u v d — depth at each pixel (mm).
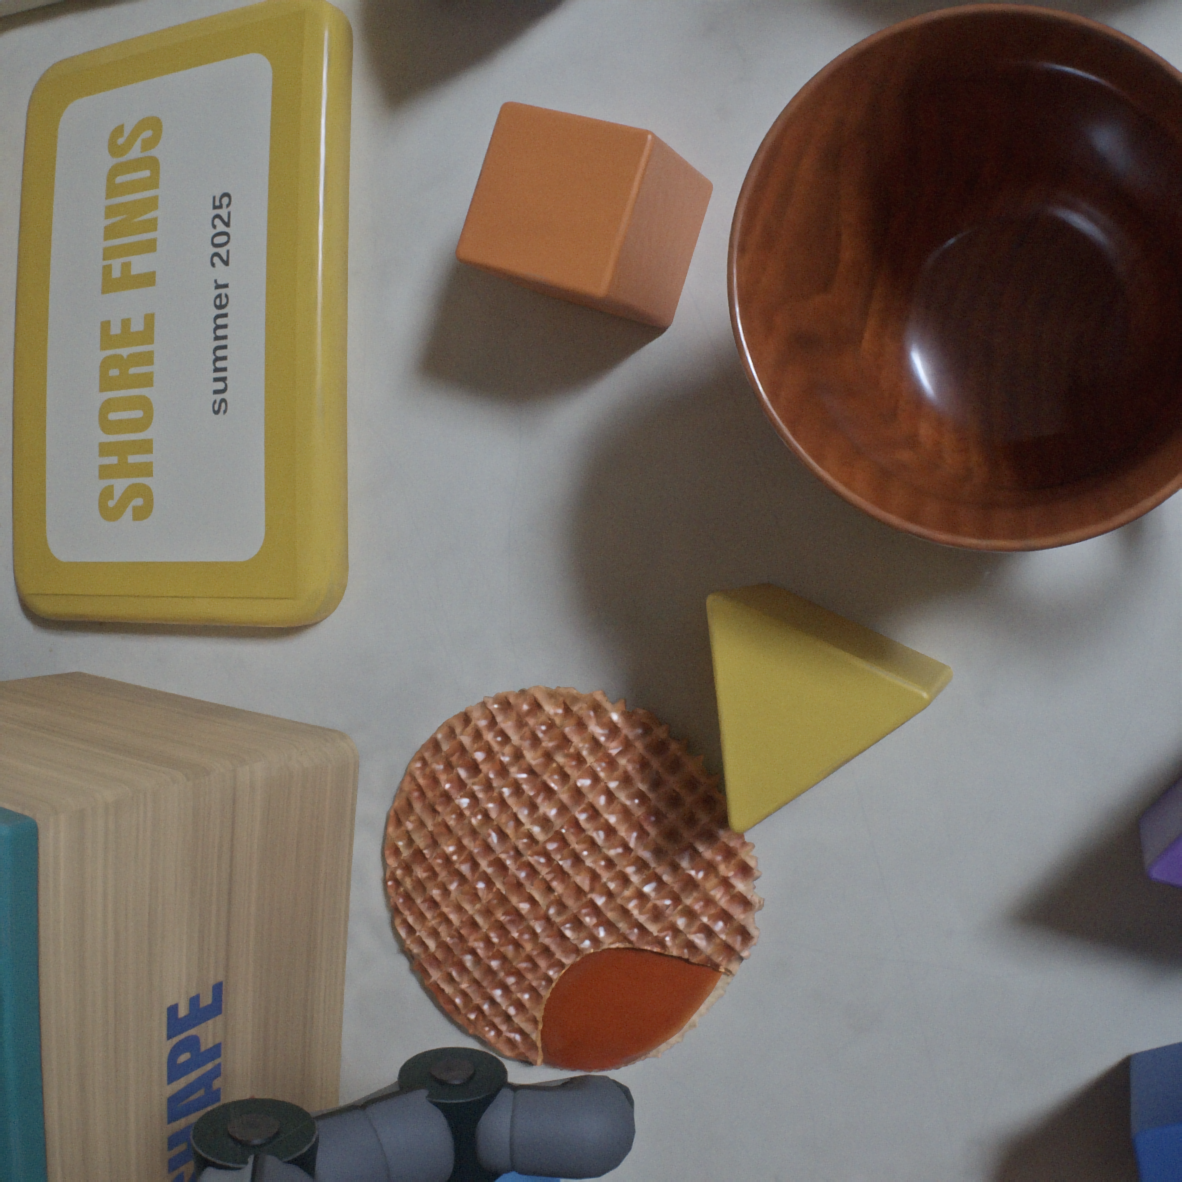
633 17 273
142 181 310
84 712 284
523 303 284
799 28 259
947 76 188
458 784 286
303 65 292
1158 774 236
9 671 346
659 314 262
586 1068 279
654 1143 276
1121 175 204
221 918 254
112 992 223
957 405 238
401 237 295
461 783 286
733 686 227
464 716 287
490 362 287
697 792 264
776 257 195
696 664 271
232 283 299
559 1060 281
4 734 253
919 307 240
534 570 284
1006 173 225
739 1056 269
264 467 297
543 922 277
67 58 323
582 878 272
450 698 293
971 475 229
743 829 227
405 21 294
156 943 234
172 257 306
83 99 318
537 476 283
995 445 234
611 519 277
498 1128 159
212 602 304
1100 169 209
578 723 275
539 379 283
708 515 269
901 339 240
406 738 297
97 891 217
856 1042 259
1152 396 218
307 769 279
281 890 274
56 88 322
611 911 269
